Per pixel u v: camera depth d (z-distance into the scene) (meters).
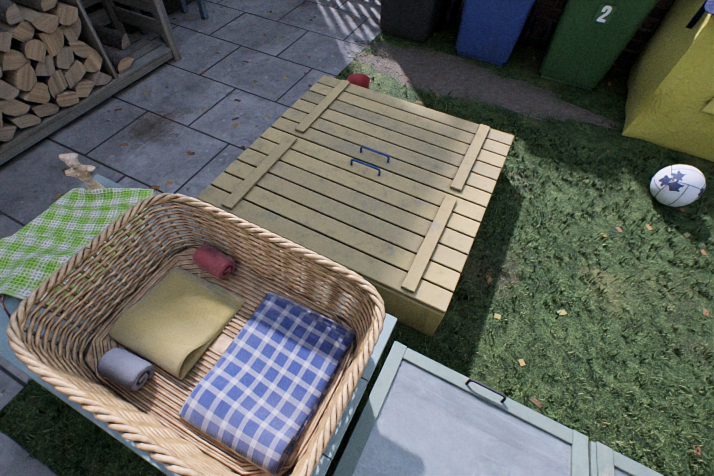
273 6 3.128
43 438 1.204
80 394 0.560
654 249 1.739
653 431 1.277
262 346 0.763
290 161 1.694
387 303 1.417
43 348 0.659
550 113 2.354
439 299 1.303
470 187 1.634
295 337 0.775
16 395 1.277
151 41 2.721
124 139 2.075
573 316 1.524
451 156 1.751
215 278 0.862
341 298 0.775
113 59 2.266
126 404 0.665
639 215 1.866
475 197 1.599
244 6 3.110
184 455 0.572
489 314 1.517
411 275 1.340
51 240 0.905
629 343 1.463
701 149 2.109
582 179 1.994
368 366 0.764
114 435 0.675
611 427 1.280
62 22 1.869
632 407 1.321
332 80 2.098
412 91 2.450
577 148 2.160
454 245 1.444
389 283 1.334
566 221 1.812
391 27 2.823
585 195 1.937
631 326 1.506
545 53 2.566
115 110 2.221
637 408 1.320
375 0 3.267
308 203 1.547
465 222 1.515
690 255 1.729
